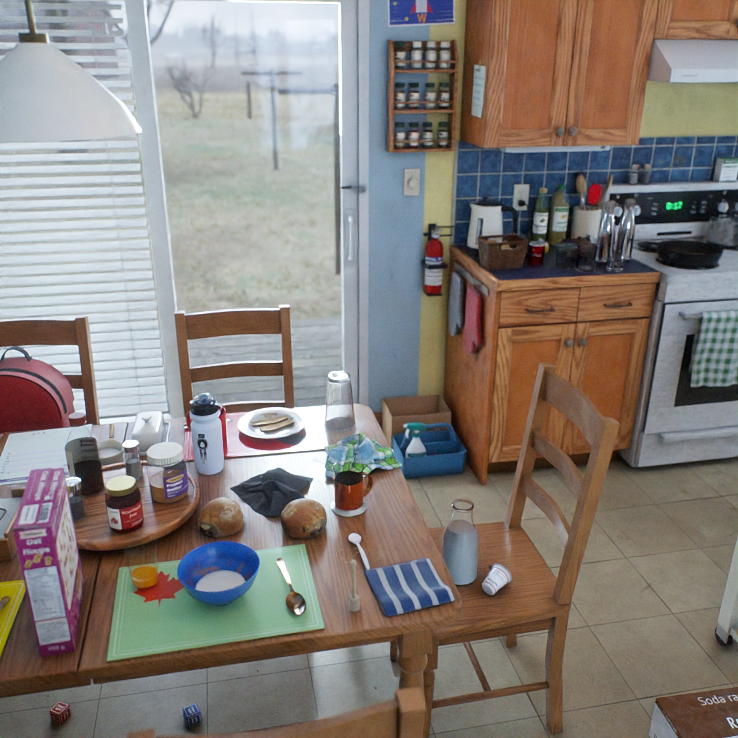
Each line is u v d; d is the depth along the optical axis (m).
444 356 3.620
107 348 3.204
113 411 3.329
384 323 3.490
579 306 2.978
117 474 1.790
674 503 3.097
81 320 2.331
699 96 3.367
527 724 2.073
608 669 2.259
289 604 1.406
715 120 3.427
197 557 1.461
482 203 3.150
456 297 3.270
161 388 3.339
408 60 3.060
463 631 1.793
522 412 3.130
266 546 1.585
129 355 3.242
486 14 2.816
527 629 1.882
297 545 1.581
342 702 2.141
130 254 3.084
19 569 1.512
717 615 2.478
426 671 1.845
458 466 3.292
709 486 3.220
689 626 2.430
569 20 2.815
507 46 2.816
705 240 3.502
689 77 2.839
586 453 3.375
